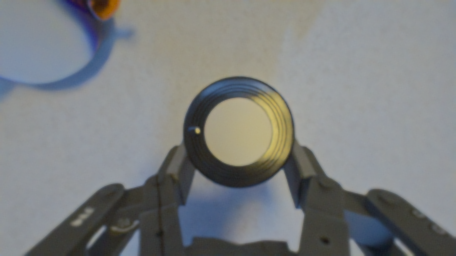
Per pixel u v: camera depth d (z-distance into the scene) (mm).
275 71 207
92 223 74
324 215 67
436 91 200
